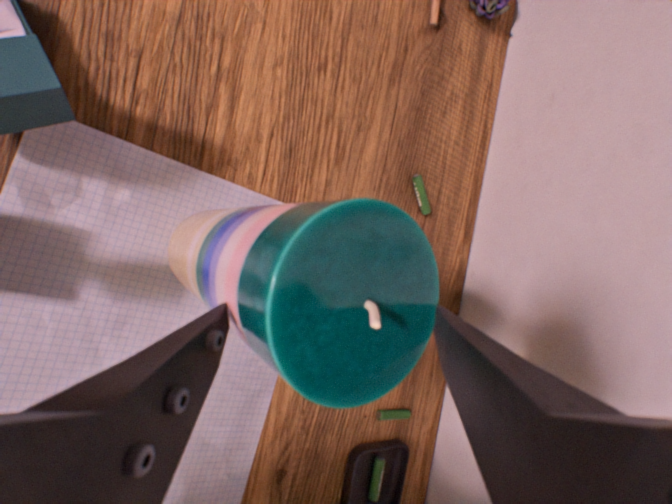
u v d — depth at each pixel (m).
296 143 0.306
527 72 0.429
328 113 0.321
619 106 0.340
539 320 0.365
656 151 0.310
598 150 0.348
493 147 0.450
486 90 0.438
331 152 0.326
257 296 0.097
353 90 0.334
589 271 0.336
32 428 0.053
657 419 0.061
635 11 0.344
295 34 0.299
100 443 0.066
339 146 0.330
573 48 0.388
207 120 0.266
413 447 0.414
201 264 0.158
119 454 0.072
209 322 0.106
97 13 0.226
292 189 0.307
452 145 0.412
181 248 0.208
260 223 0.123
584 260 0.341
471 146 0.431
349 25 0.326
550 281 0.363
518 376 0.082
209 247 0.154
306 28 0.304
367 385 0.110
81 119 0.225
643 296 0.299
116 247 0.240
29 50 0.160
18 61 0.158
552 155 0.385
